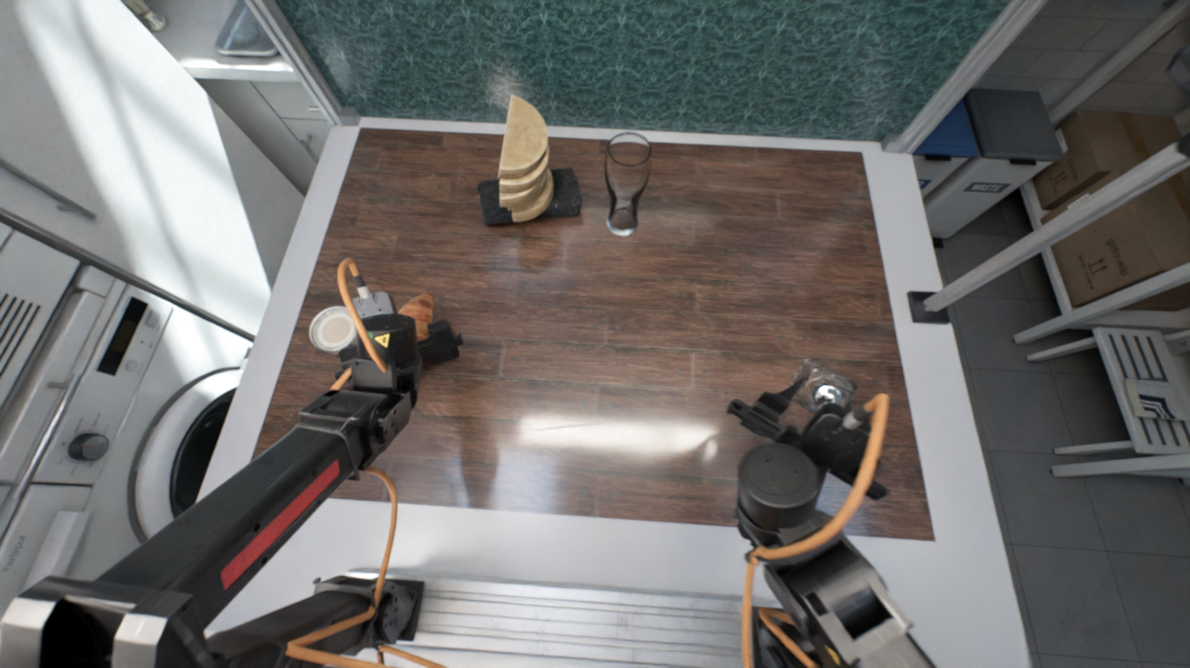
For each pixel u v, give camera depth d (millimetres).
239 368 1184
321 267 837
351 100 934
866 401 743
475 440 722
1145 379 1402
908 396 746
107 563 884
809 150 933
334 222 873
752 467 384
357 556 665
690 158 927
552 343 782
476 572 657
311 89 880
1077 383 1658
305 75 858
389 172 916
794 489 360
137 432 926
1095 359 1691
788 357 771
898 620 331
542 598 610
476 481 700
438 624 599
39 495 767
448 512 686
